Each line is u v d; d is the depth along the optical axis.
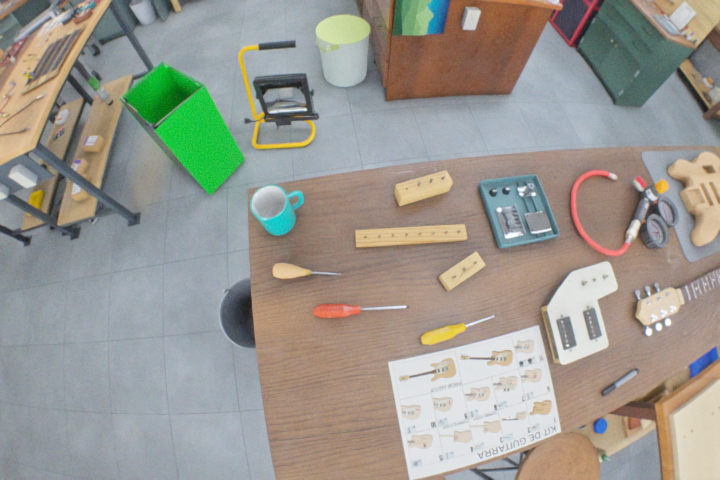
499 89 1.923
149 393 1.277
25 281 1.441
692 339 0.584
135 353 1.343
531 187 0.684
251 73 2.014
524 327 0.610
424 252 0.666
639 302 0.606
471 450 0.523
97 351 1.330
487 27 1.434
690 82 2.339
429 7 1.269
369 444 0.530
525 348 0.594
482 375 0.576
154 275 1.492
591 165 0.763
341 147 1.777
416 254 0.664
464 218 0.695
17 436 1.080
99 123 1.653
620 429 1.065
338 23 1.683
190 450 1.195
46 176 0.982
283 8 2.336
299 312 0.618
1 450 1.019
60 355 1.300
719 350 1.161
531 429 0.534
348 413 0.551
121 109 1.716
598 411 0.539
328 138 1.799
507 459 1.135
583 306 0.592
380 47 1.660
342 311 0.595
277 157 1.750
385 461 0.518
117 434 1.185
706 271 0.653
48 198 1.451
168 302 1.445
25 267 1.475
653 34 1.425
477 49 1.581
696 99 2.229
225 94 1.942
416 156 1.762
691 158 0.804
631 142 1.893
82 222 1.597
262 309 0.618
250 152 1.763
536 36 1.495
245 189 1.675
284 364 0.581
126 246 1.546
